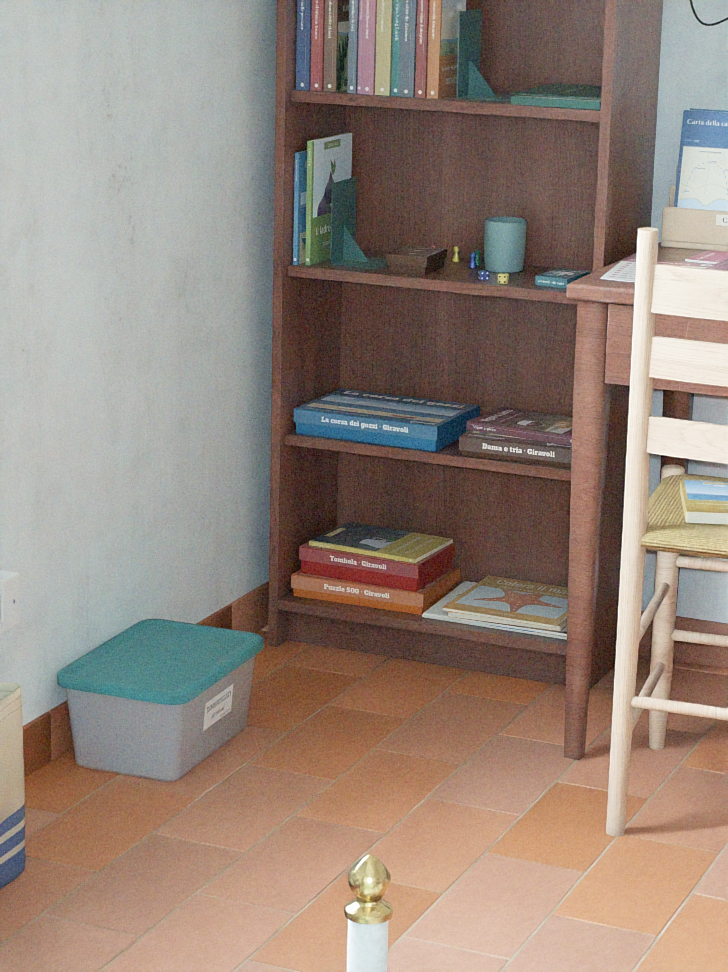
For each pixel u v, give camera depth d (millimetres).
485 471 4207
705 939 3074
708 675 4084
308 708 3877
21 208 3358
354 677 4030
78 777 3562
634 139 3839
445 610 4052
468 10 3872
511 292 3864
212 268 3928
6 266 3341
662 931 3097
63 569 3596
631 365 3237
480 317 4144
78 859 3271
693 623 4128
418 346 4204
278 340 4034
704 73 3906
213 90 3853
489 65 4032
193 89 3789
